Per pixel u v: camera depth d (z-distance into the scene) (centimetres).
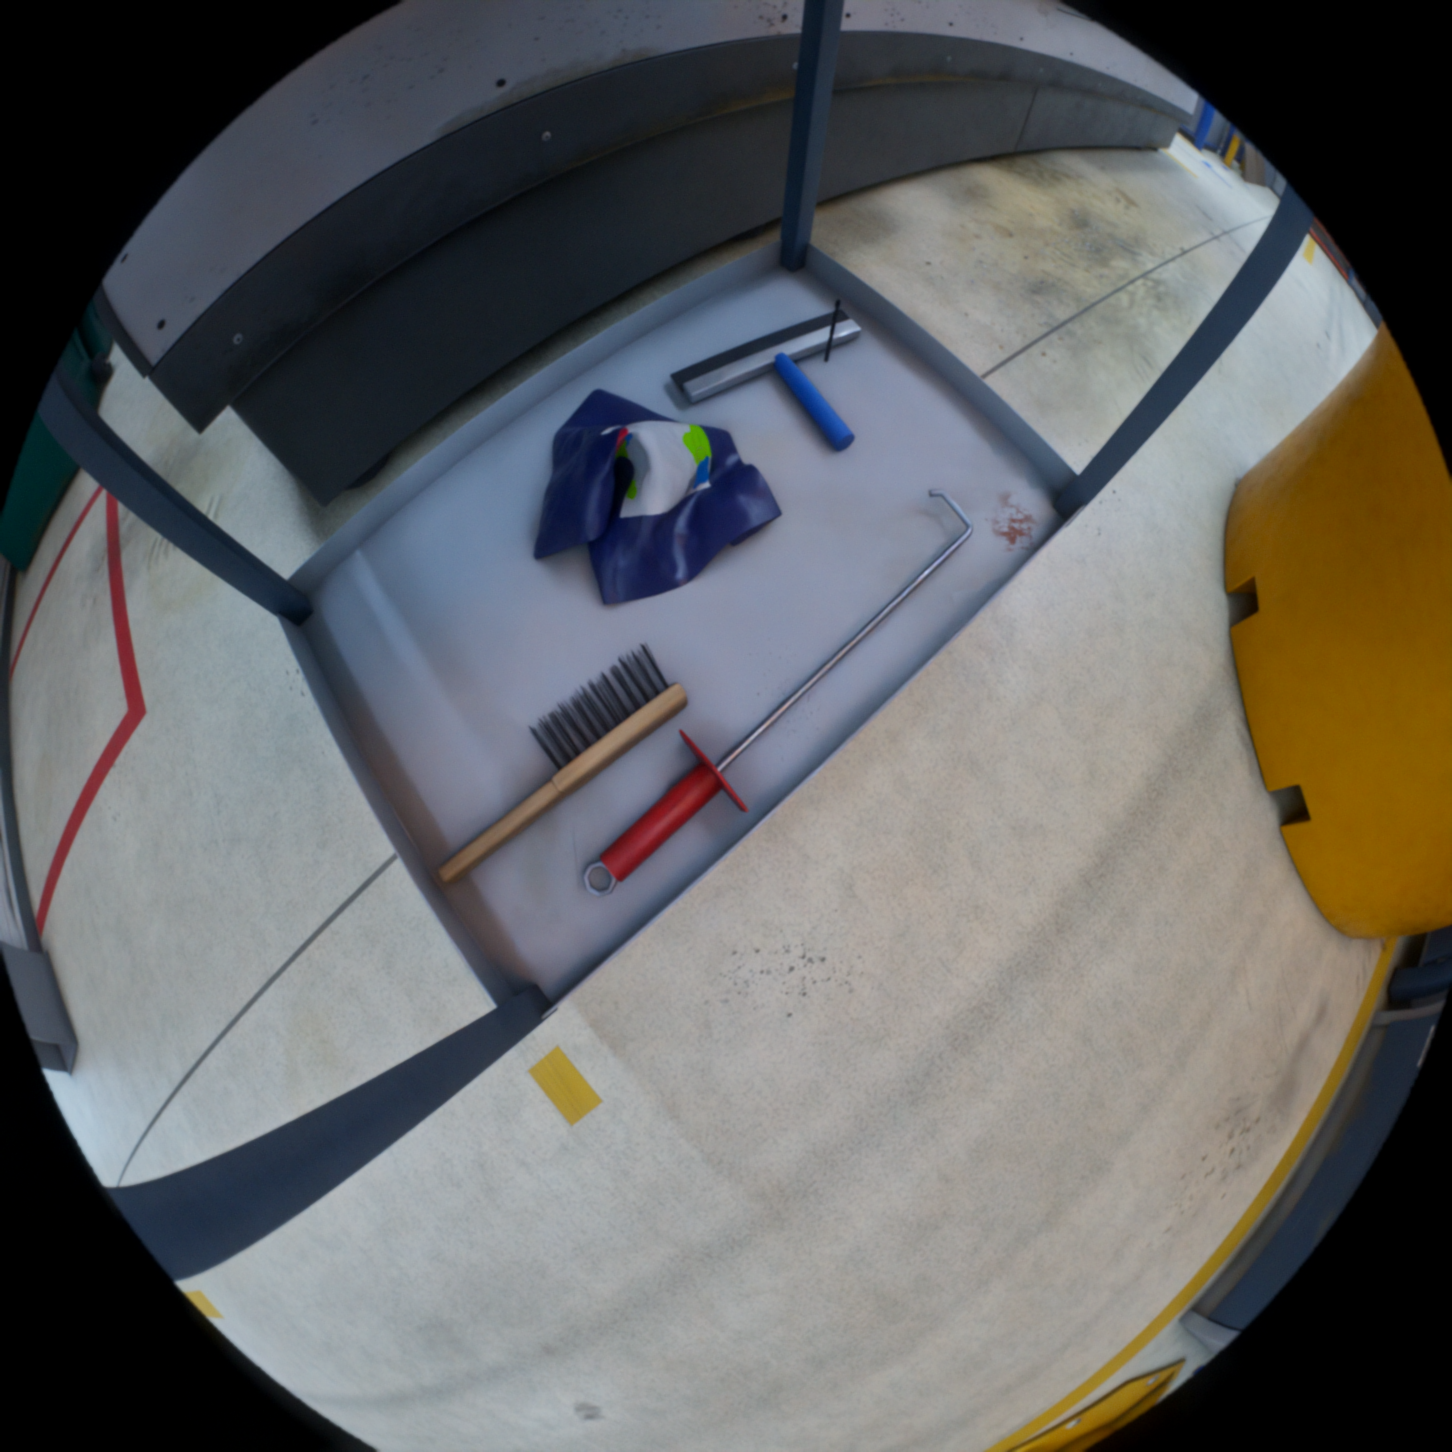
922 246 89.4
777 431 61.7
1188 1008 62.1
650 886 51.3
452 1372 48.0
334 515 74.0
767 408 62.4
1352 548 45.8
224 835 63.7
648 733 53.1
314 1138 16.2
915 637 56.9
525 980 49.1
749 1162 58.3
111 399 84.6
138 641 69.3
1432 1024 29.4
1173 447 81.6
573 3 29.0
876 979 63.1
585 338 81.3
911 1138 59.0
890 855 66.1
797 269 68.0
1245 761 69.7
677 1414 48.6
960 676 70.9
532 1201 56.2
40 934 55.3
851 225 89.9
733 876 65.2
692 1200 57.0
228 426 78.6
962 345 83.4
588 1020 61.3
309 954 61.2
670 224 71.8
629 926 50.5
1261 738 68.1
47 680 67.1
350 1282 50.6
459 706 54.2
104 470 24.1
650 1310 53.3
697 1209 56.8
